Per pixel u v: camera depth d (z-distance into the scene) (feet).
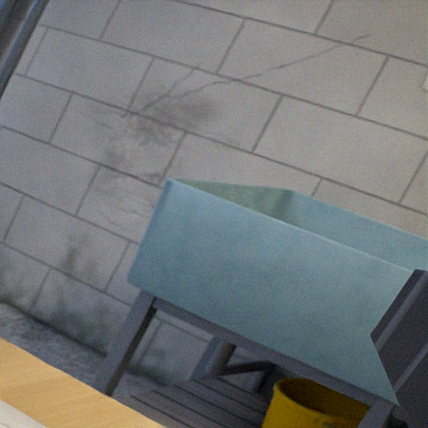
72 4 9.009
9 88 9.401
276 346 5.502
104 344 8.720
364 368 5.208
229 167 8.067
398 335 0.269
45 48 9.168
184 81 8.316
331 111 7.588
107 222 8.720
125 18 8.669
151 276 5.955
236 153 8.034
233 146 8.050
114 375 6.219
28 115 9.254
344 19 7.533
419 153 7.202
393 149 7.313
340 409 6.493
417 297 0.268
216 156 8.134
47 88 9.136
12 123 9.363
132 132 8.594
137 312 6.115
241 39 8.026
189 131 8.279
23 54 9.318
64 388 2.194
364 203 7.432
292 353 5.447
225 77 8.102
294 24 7.767
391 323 0.276
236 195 6.790
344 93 7.531
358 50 7.470
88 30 8.893
